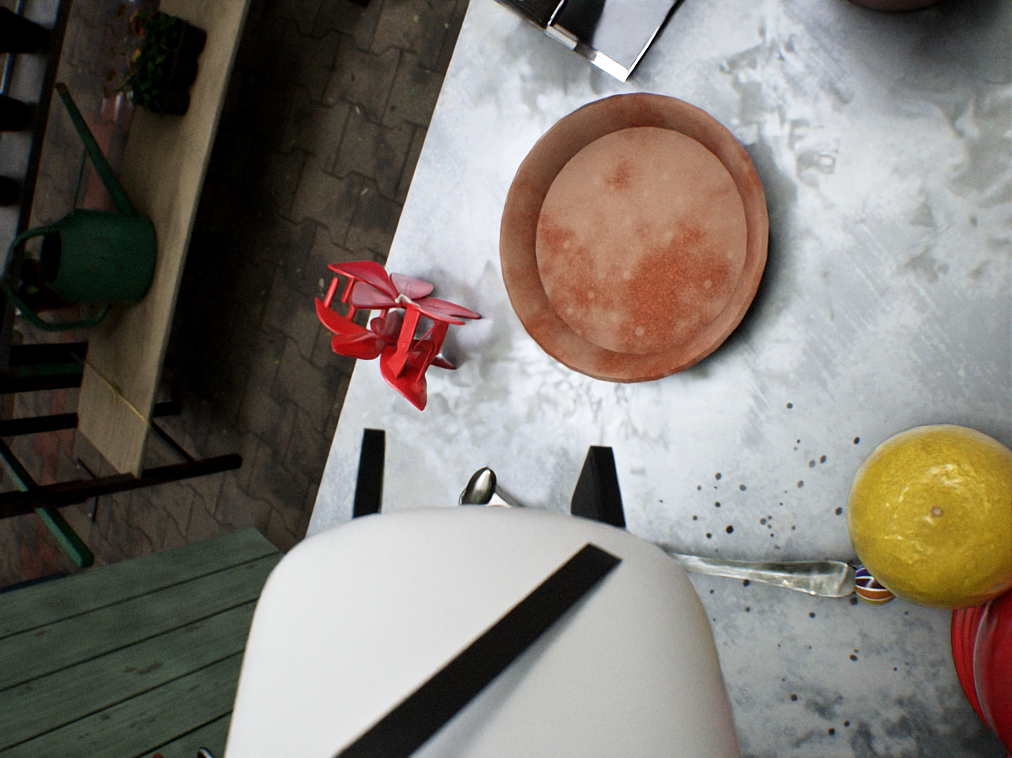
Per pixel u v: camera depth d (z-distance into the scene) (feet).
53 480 8.298
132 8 6.902
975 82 0.845
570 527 0.356
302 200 5.583
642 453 1.129
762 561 1.031
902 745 0.927
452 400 1.328
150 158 5.017
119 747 3.663
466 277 1.297
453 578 0.320
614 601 0.326
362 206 5.234
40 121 5.314
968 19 0.843
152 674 4.217
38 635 4.146
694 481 1.084
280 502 5.908
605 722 0.281
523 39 1.207
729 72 1.020
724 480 1.058
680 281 1.061
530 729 0.272
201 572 5.250
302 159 5.566
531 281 1.183
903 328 0.913
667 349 1.076
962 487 0.702
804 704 1.002
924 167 0.887
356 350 1.165
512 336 1.250
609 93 1.127
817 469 0.983
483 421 1.292
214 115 4.579
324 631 0.312
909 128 0.893
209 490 6.460
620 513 0.421
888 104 0.905
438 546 0.335
